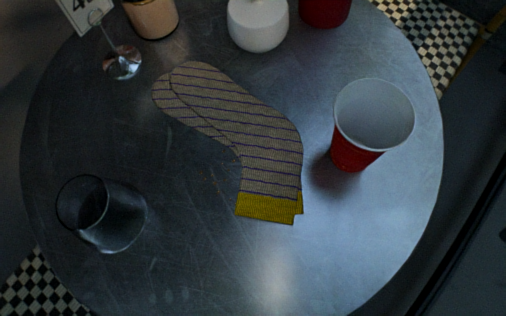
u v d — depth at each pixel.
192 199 0.410
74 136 0.450
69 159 0.438
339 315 0.355
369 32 0.486
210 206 0.406
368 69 0.463
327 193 0.404
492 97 1.257
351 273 0.370
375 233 0.384
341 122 0.387
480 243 1.063
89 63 0.493
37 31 1.512
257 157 0.418
